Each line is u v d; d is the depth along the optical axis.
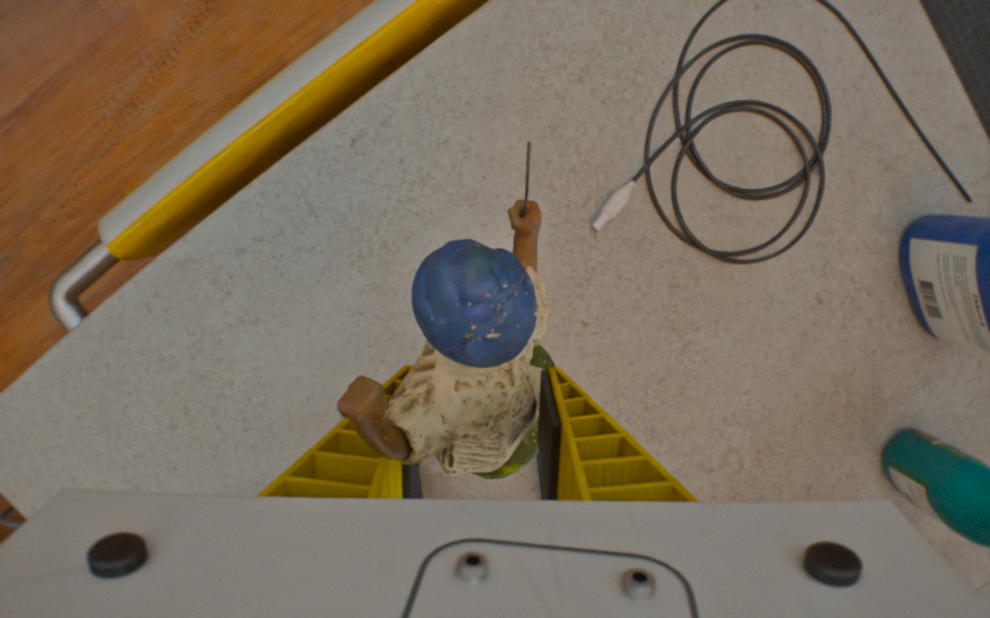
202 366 0.461
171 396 0.463
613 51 0.451
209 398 0.466
